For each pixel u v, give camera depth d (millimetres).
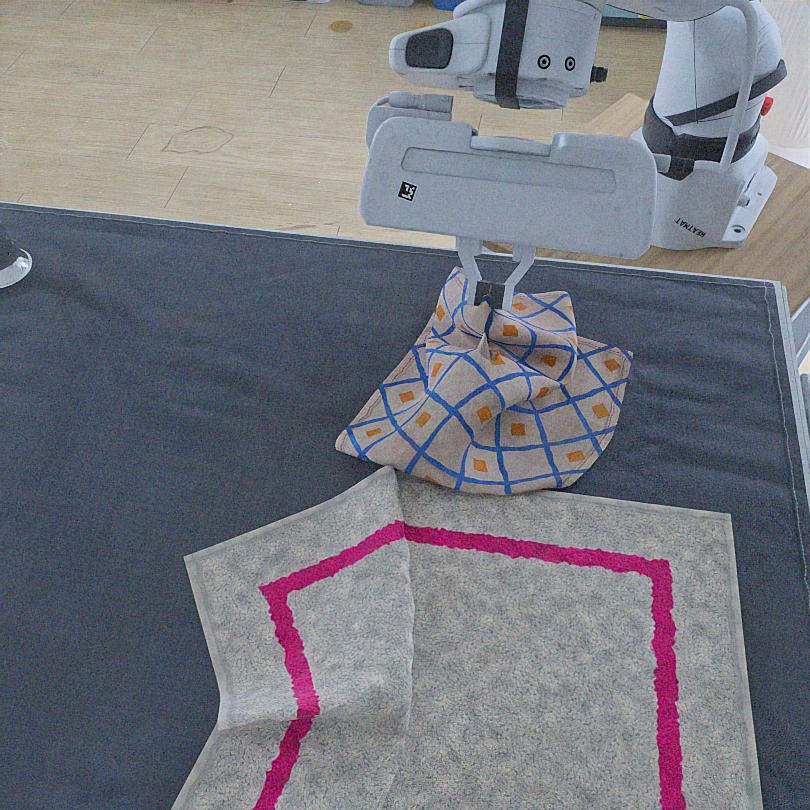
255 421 575
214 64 2544
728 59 736
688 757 423
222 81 2480
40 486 545
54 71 2542
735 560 492
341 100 2396
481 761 425
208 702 451
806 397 621
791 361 597
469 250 529
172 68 2535
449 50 479
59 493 541
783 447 548
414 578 491
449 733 434
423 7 2738
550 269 665
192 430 571
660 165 496
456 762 425
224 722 402
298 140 2274
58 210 731
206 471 549
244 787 420
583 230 503
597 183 497
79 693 457
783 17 1855
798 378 589
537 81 477
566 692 446
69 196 2142
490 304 537
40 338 631
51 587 498
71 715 450
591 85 2407
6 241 653
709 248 902
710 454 546
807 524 511
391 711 420
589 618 472
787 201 949
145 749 437
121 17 2751
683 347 607
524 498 524
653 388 583
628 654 458
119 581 499
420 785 418
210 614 480
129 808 419
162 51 2602
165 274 673
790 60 1894
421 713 441
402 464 523
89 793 424
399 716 422
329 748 424
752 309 630
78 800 422
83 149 2274
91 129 2336
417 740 432
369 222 534
